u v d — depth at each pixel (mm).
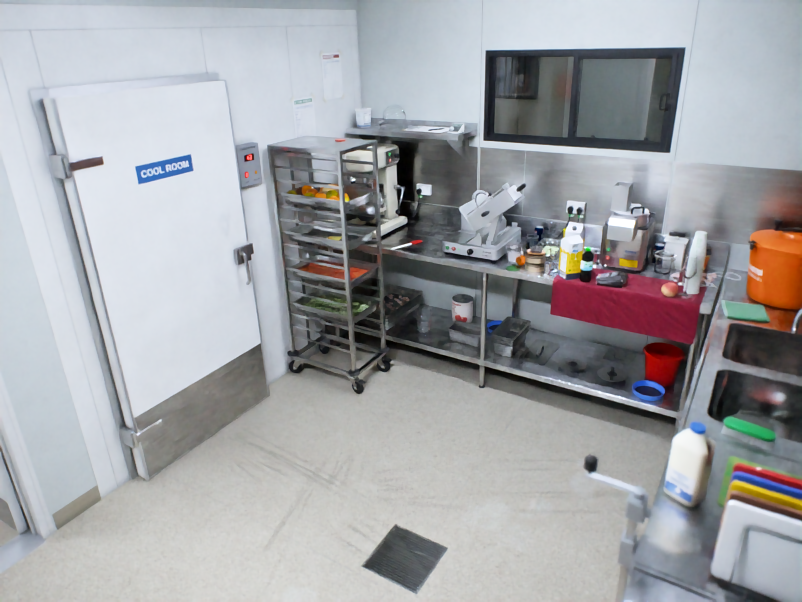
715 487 1881
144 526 3011
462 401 3937
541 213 4057
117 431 3205
